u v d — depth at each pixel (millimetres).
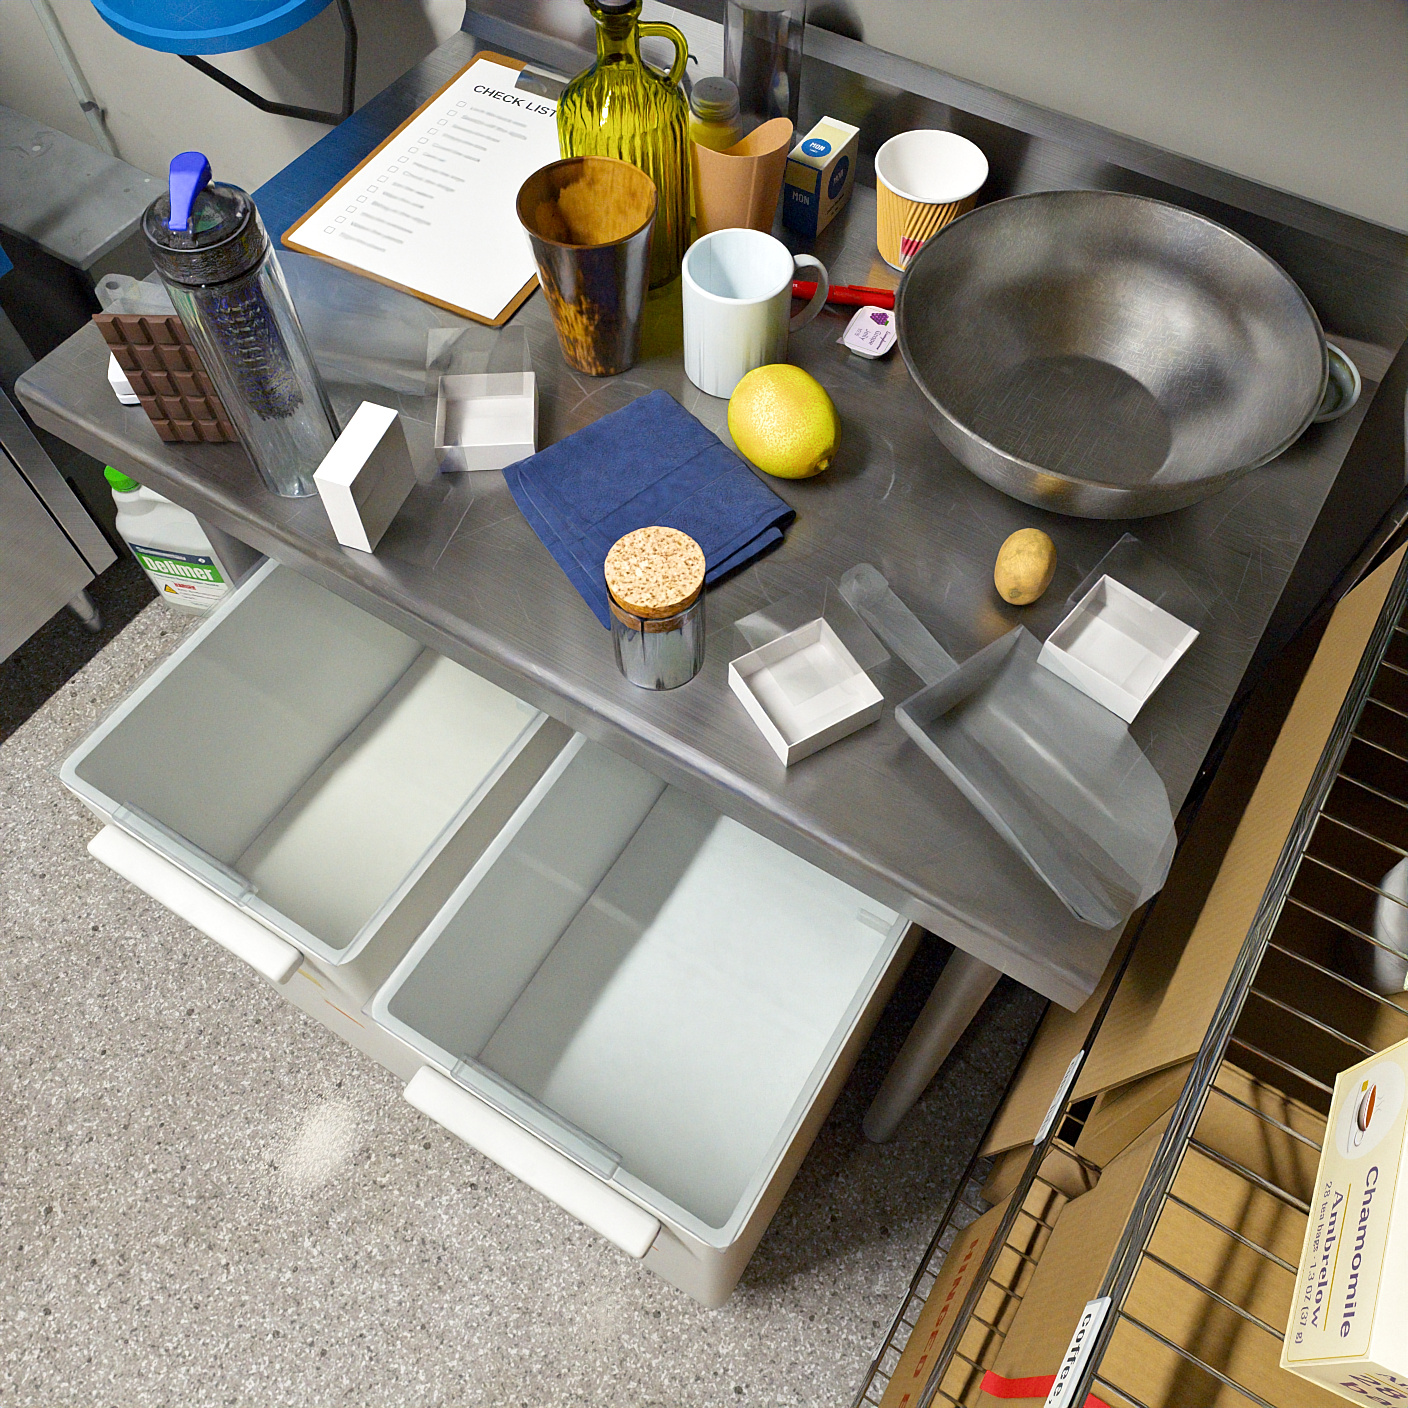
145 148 1784
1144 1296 662
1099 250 929
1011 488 810
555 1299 1432
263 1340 1411
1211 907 803
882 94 1006
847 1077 1416
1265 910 630
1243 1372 643
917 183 1006
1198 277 908
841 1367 1395
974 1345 949
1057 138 954
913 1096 1262
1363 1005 981
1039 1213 998
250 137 1618
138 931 1668
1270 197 907
